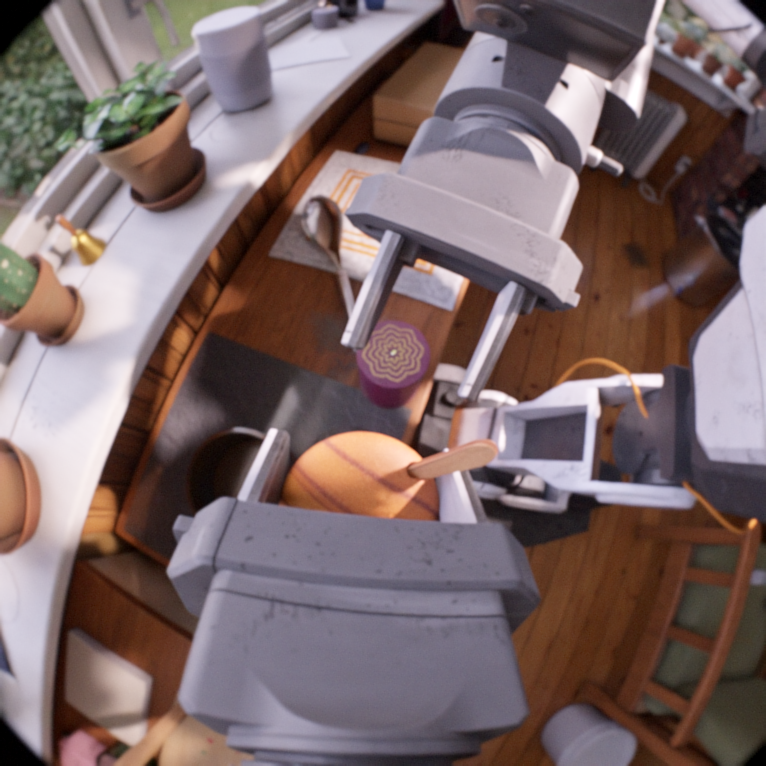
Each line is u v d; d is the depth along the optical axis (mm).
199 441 498
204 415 509
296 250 592
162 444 492
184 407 510
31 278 220
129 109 213
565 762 722
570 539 1185
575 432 510
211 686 55
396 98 574
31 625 203
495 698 63
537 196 147
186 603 95
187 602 94
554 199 146
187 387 519
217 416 510
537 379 1349
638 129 1403
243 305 563
